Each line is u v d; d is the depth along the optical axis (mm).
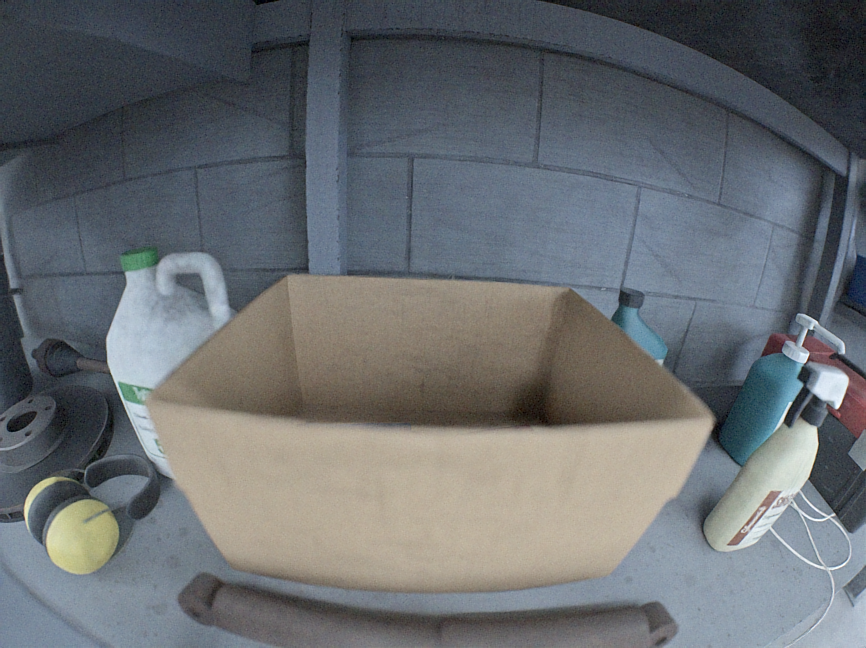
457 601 270
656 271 575
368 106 486
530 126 489
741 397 413
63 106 260
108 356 294
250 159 522
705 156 473
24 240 574
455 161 520
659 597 244
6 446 250
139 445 407
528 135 495
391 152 517
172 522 308
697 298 591
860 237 465
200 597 203
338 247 491
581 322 420
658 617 193
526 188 532
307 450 187
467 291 463
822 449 308
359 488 197
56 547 173
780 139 424
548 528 230
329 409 533
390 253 587
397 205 553
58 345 502
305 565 257
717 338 626
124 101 344
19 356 419
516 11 346
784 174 454
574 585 277
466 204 548
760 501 231
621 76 435
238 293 627
